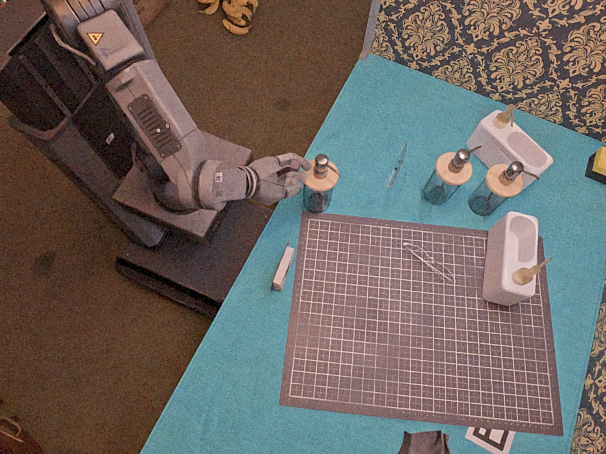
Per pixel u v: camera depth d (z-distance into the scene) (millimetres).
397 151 1101
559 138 1130
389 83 1185
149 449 825
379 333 920
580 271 989
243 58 2217
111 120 1017
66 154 937
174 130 631
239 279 960
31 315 1686
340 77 2185
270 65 2204
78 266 1768
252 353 900
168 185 1028
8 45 721
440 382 884
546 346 918
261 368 889
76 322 1681
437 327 928
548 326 935
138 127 640
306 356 898
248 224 1584
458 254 994
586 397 865
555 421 861
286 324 925
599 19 868
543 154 992
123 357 1635
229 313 931
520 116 1154
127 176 1158
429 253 993
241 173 714
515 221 948
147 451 824
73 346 1646
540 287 968
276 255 984
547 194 1064
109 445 1518
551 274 984
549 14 905
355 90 1173
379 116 1141
